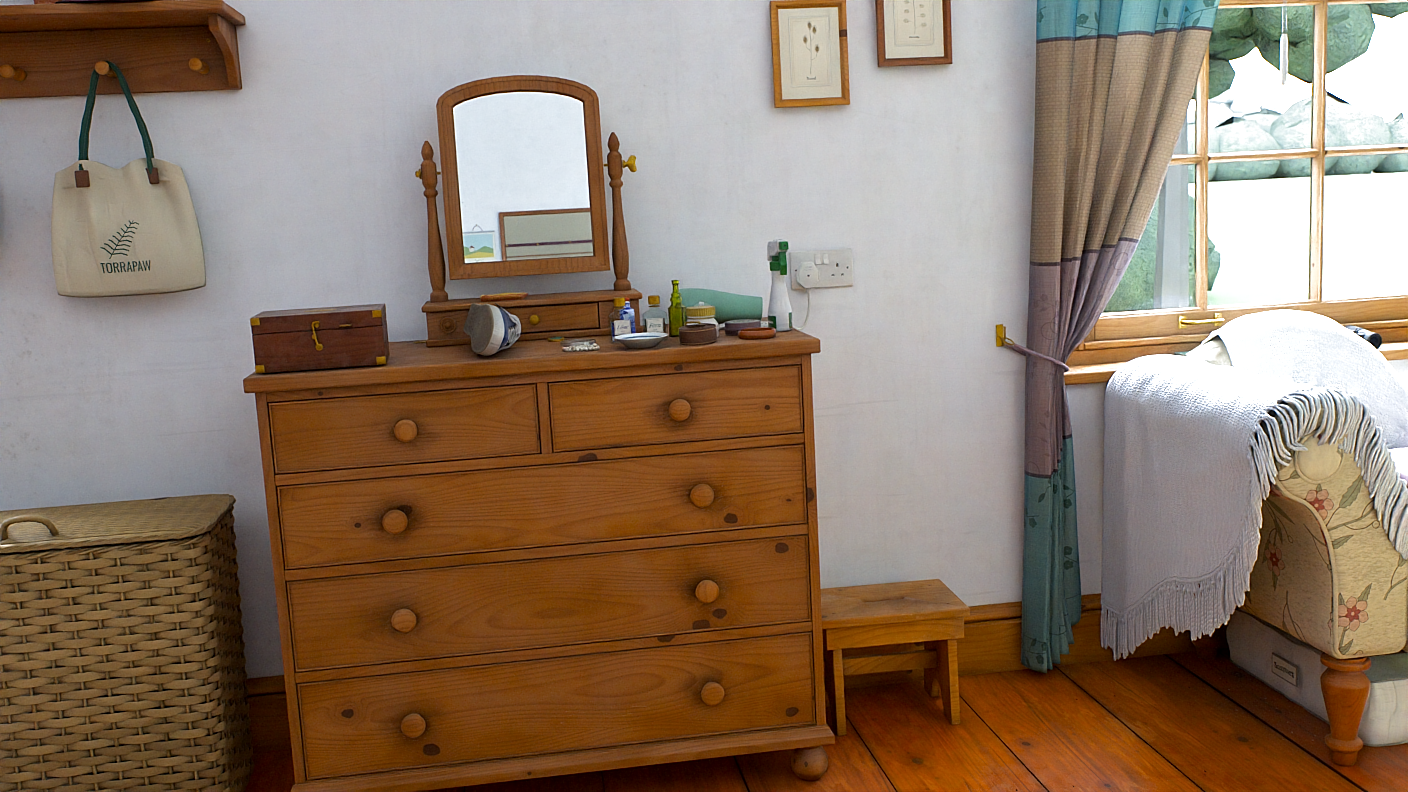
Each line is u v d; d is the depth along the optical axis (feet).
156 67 8.961
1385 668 8.991
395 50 9.241
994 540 10.437
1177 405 9.134
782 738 8.611
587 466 8.201
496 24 9.319
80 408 9.258
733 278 9.829
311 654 8.106
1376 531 8.277
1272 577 8.943
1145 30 9.665
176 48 8.963
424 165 9.065
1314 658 9.331
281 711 9.699
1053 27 9.520
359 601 8.105
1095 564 10.598
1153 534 9.597
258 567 9.599
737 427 8.311
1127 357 10.710
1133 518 9.874
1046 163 9.695
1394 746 8.827
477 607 8.221
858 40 9.721
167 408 9.347
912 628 9.422
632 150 9.585
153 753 8.381
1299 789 8.296
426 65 9.286
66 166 9.024
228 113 9.133
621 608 8.362
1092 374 10.261
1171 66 9.906
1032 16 9.892
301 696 8.133
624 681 8.433
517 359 7.997
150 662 8.274
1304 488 8.160
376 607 8.126
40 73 8.857
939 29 9.740
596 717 8.438
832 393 10.068
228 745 8.631
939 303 10.096
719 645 8.495
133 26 8.836
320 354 7.919
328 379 7.836
